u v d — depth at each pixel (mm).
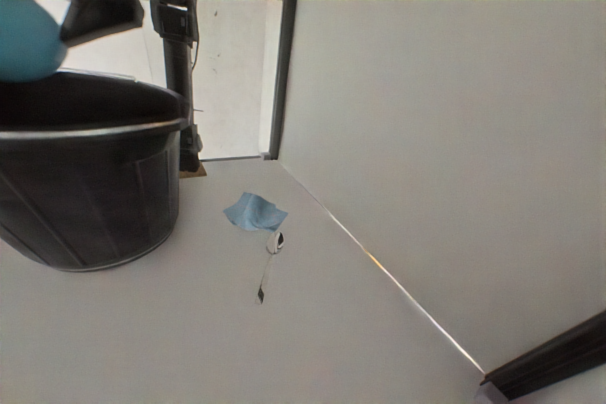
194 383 289
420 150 395
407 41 379
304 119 674
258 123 1665
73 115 428
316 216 631
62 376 270
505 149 298
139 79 1216
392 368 350
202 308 367
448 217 376
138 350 305
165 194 389
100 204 301
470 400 335
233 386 294
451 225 374
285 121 772
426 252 421
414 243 438
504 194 308
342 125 545
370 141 483
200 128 1470
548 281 286
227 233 512
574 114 245
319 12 540
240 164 790
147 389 276
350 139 531
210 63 1295
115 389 270
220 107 1461
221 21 1213
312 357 340
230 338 339
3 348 280
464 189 348
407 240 450
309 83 623
